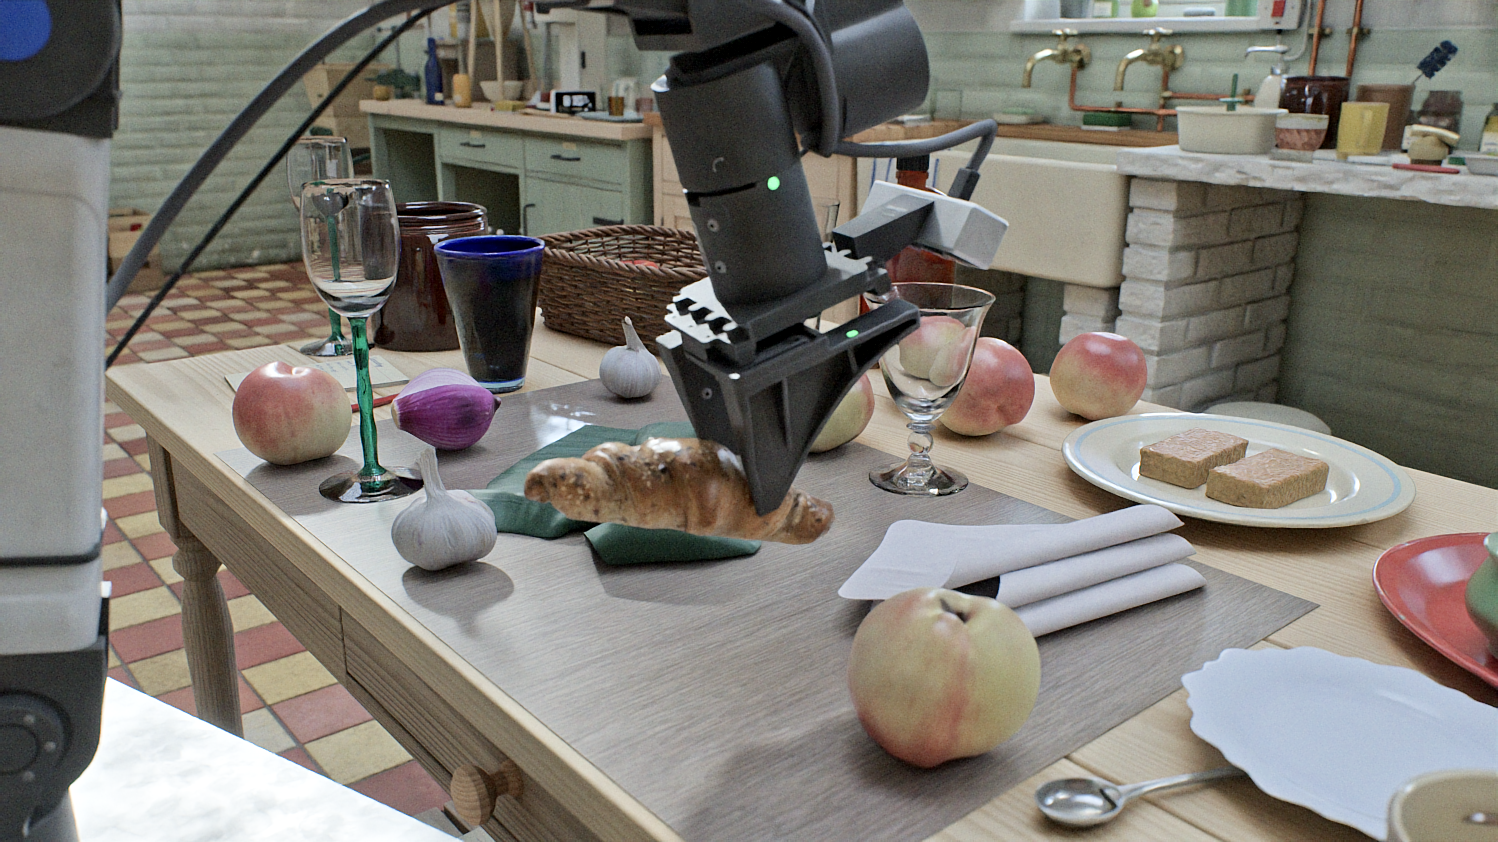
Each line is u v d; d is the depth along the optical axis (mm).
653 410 1050
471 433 917
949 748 506
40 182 408
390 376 1137
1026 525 752
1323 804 478
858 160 2929
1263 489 802
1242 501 817
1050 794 505
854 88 531
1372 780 508
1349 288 2623
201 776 625
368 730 1977
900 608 521
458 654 628
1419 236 2493
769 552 756
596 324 1279
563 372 1173
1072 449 889
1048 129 3028
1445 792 369
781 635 650
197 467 948
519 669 612
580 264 1244
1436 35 2397
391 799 1797
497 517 787
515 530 782
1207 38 2764
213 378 1142
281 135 6020
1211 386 2584
